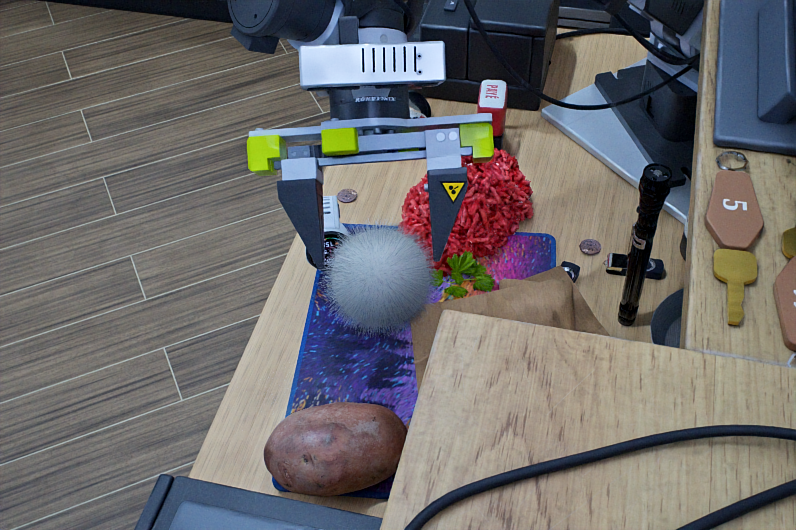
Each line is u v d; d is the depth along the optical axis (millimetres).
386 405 793
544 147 1009
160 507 641
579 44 1131
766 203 557
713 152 588
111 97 2740
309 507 634
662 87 959
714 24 679
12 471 1927
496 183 914
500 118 955
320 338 842
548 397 447
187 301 2215
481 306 841
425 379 456
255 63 2829
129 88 2766
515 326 476
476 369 459
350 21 608
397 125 647
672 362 458
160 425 1990
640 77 1052
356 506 736
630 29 804
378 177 985
